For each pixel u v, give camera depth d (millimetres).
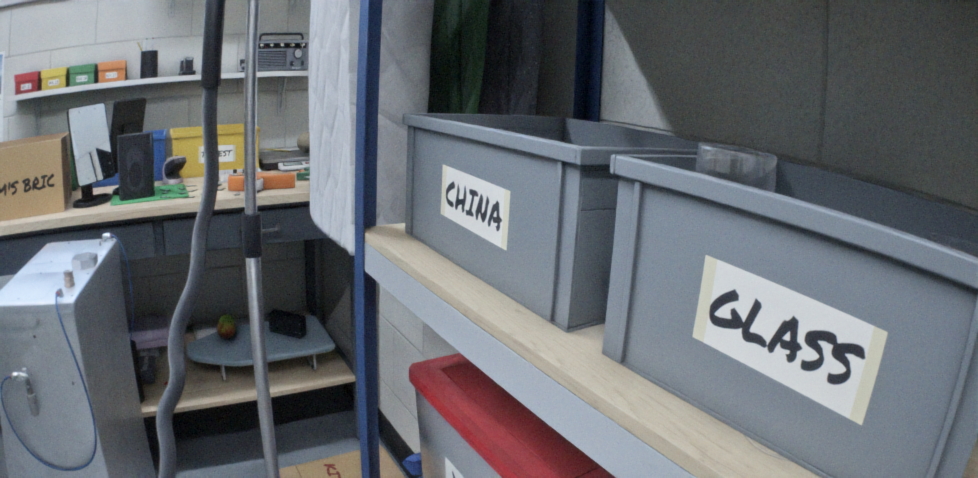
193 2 2034
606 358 471
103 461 938
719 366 373
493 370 539
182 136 1863
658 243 416
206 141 771
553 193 520
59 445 888
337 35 1118
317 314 2656
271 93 2320
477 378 841
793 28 644
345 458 1925
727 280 363
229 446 1929
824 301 298
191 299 734
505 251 597
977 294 201
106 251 1149
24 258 1283
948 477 213
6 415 810
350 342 2345
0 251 1227
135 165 1510
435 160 721
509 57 1061
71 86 1695
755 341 345
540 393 477
